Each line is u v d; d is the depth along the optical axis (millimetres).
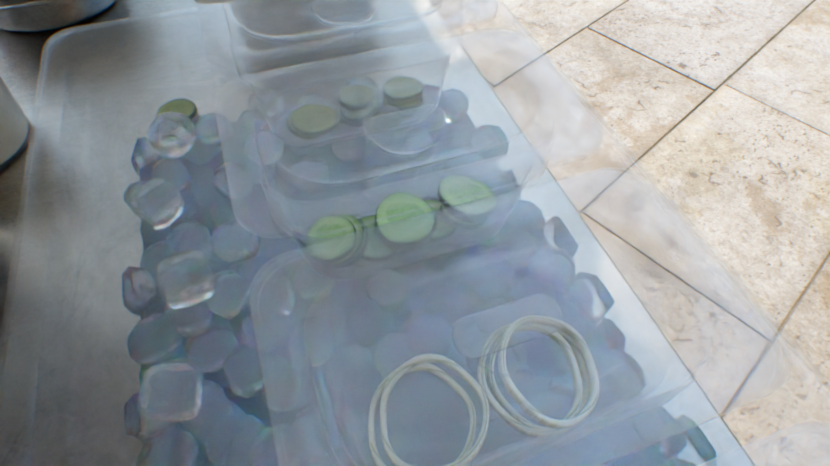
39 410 296
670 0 1045
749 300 621
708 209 708
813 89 874
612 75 889
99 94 469
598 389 248
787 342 588
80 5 519
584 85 871
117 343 321
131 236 372
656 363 318
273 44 513
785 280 639
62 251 363
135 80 482
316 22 484
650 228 686
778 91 869
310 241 305
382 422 238
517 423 237
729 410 540
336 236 303
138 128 442
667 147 782
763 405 543
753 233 683
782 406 543
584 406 245
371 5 523
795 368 569
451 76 491
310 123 373
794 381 560
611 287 351
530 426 242
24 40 519
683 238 677
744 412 539
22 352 317
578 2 1036
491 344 261
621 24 988
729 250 666
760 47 948
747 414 537
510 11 1012
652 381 311
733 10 1025
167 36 526
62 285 346
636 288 629
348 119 378
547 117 820
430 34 534
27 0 489
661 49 939
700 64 912
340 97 384
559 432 241
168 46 516
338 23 496
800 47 950
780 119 825
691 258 657
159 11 555
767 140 794
